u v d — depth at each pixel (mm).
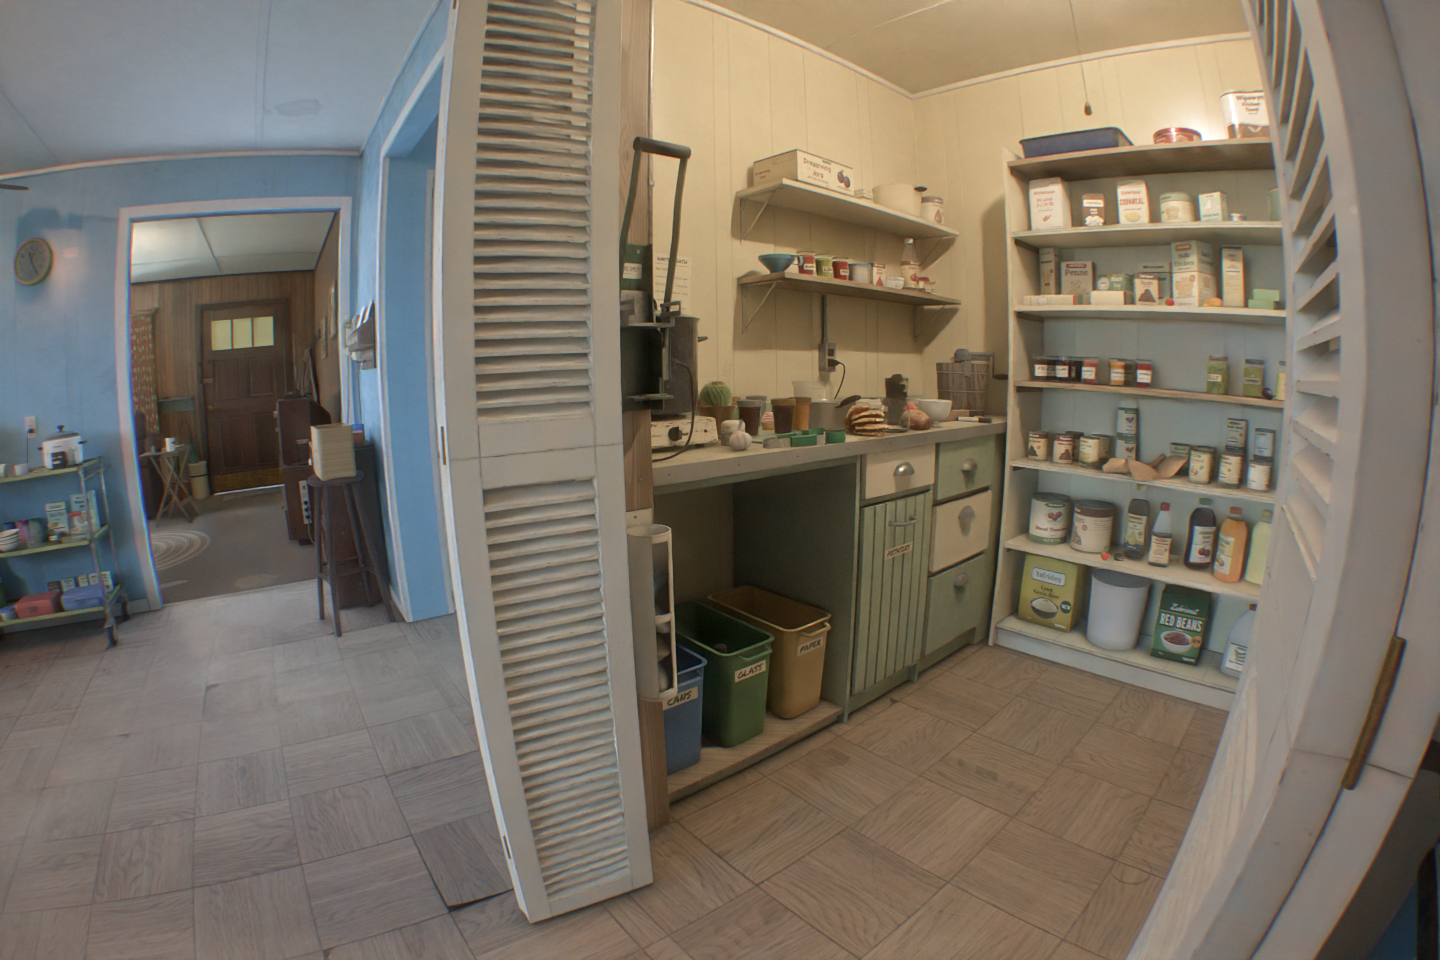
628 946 1048
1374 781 127
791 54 2138
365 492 2820
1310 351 290
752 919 1128
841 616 1876
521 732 1035
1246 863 164
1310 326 287
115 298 2210
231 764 1457
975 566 2282
